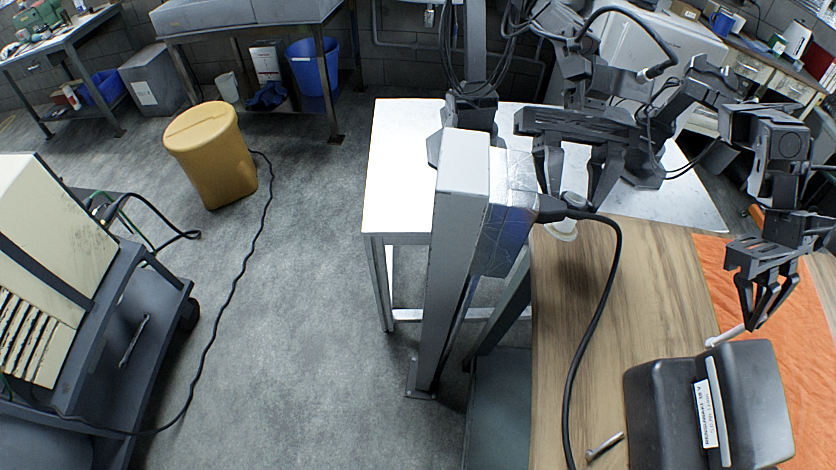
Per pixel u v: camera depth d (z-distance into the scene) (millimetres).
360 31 1827
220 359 1104
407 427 1007
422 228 680
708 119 1475
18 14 1267
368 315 1233
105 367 884
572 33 319
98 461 698
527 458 761
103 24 1733
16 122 2257
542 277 402
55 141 1944
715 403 212
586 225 450
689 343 346
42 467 497
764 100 1551
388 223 686
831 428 243
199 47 1954
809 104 1083
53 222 596
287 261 1356
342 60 2005
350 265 1353
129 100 2194
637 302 381
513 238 318
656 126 690
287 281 1303
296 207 1521
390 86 2126
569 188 755
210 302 1234
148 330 982
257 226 1456
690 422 237
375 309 1247
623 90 245
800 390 286
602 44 1121
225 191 1455
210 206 1474
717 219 718
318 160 1703
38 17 1317
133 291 1064
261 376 1081
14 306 484
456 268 369
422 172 771
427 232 677
